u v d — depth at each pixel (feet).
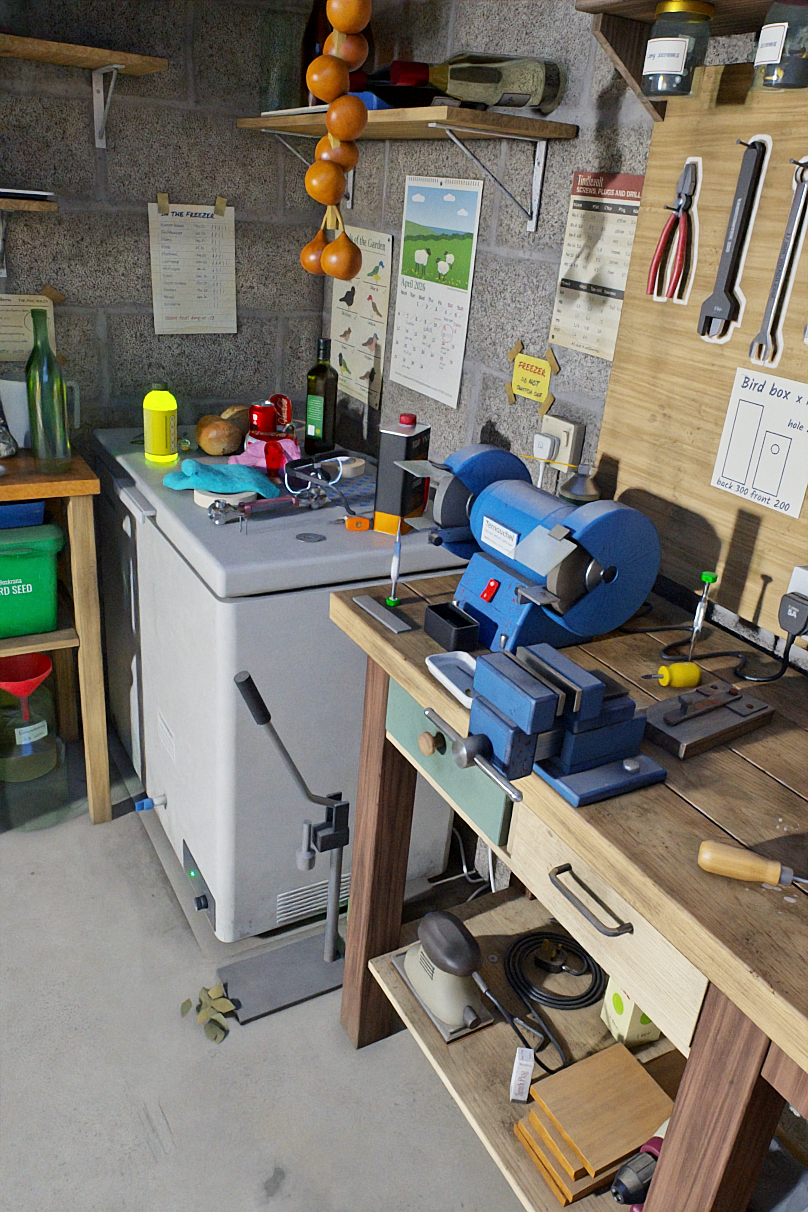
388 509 5.523
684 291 4.216
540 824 3.455
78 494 5.966
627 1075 4.329
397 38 6.359
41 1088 5.052
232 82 6.884
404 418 5.505
